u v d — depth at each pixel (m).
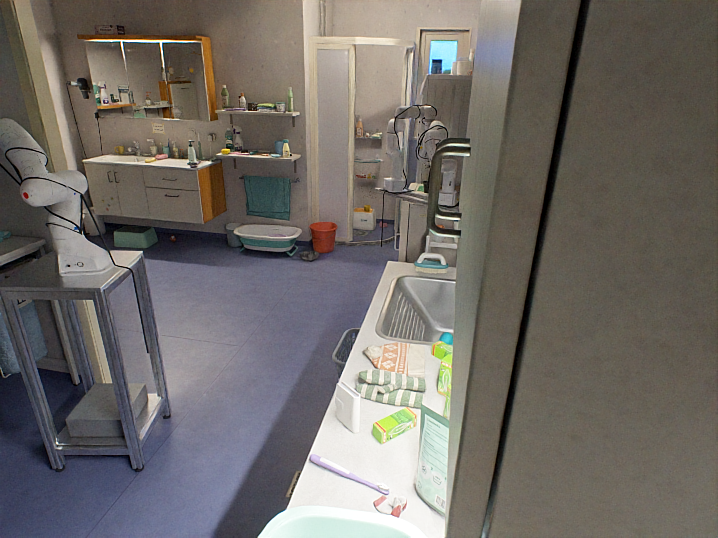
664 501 0.201
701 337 0.170
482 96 0.346
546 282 0.174
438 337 1.985
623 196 0.157
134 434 2.025
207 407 2.517
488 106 0.255
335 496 0.951
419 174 3.685
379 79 4.997
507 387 0.197
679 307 0.167
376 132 5.213
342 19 4.845
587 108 0.149
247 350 3.034
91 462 2.152
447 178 2.940
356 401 1.078
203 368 2.843
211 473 2.108
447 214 0.611
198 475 2.097
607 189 0.157
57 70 4.554
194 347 3.053
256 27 4.106
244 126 4.481
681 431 0.186
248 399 2.585
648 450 0.193
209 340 3.136
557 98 0.151
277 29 4.076
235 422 2.415
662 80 0.142
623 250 0.164
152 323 2.202
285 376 2.786
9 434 2.303
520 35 0.146
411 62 4.517
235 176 4.704
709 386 0.176
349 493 0.958
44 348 2.480
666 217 0.156
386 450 1.069
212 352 3.004
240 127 4.419
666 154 0.149
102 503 1.952
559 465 0.205
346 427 1.135
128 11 4.285
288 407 2.531
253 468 2.140
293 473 2.119
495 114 0.198
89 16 4.379
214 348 3.048
